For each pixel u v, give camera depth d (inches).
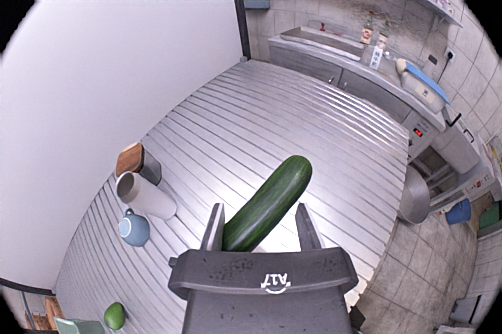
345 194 14.30
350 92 24.83
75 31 4.35
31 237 6.17
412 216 33.52
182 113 22.13
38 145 6.70
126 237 12.23
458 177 17.97
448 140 16.81
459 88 11.23
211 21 17.17
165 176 17.43
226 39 21.77
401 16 12.52
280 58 28.88
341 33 28.65
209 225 4.59
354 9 20.49
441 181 30.15
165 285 11.98
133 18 9.04
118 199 16.79
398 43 19.68
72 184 13.16
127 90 15.02
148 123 20.70
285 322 1.99
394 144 16.10
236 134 19.03
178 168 17.70
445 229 27.74
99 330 7.22
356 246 11.94
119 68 12.27
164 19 12.11
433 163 33.39
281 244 13.50
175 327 9.82
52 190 10.10
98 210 16.67
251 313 2.18
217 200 15.51
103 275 12.14
